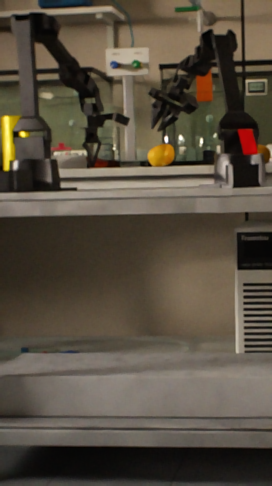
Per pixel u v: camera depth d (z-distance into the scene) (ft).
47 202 7.037
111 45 10.728
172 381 7.340
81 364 7.919
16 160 7.649
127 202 6.965
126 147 9.879
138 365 7.817
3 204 7.079
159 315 11.019
